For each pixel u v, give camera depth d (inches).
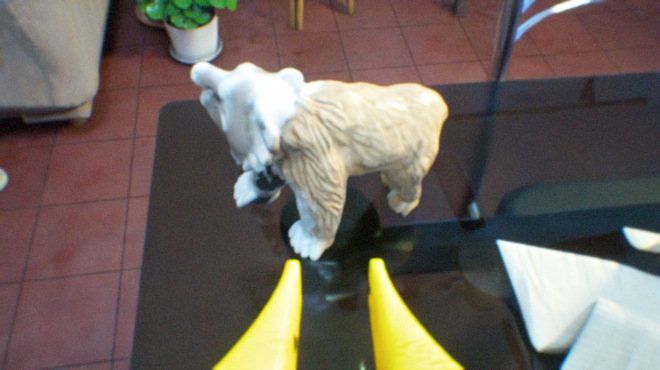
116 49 64.60
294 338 5.24
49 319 42.80
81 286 44.69
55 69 46.93
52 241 47.39
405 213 12.91
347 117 9.96
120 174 52.38
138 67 62.59
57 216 49.08
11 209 49.46
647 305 11.57
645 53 66.49
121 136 55.58
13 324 42.47
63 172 52.37
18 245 47.05
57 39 44.94
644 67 64.74
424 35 67.79
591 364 10.00
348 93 10.02
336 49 65.58
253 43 65.95
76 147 54.47
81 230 48.18
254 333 4.70
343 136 10.12
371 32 67.93
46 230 48.10
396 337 4.60
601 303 9.66
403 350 4.40
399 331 4.69
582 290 11.76
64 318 42.89
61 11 44.14
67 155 53.77
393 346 4.49
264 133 9.26
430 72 63.23
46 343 41.56
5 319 42.72
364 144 10.41
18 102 48.92
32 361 40.66
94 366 40.53
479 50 66.10
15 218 48.84
